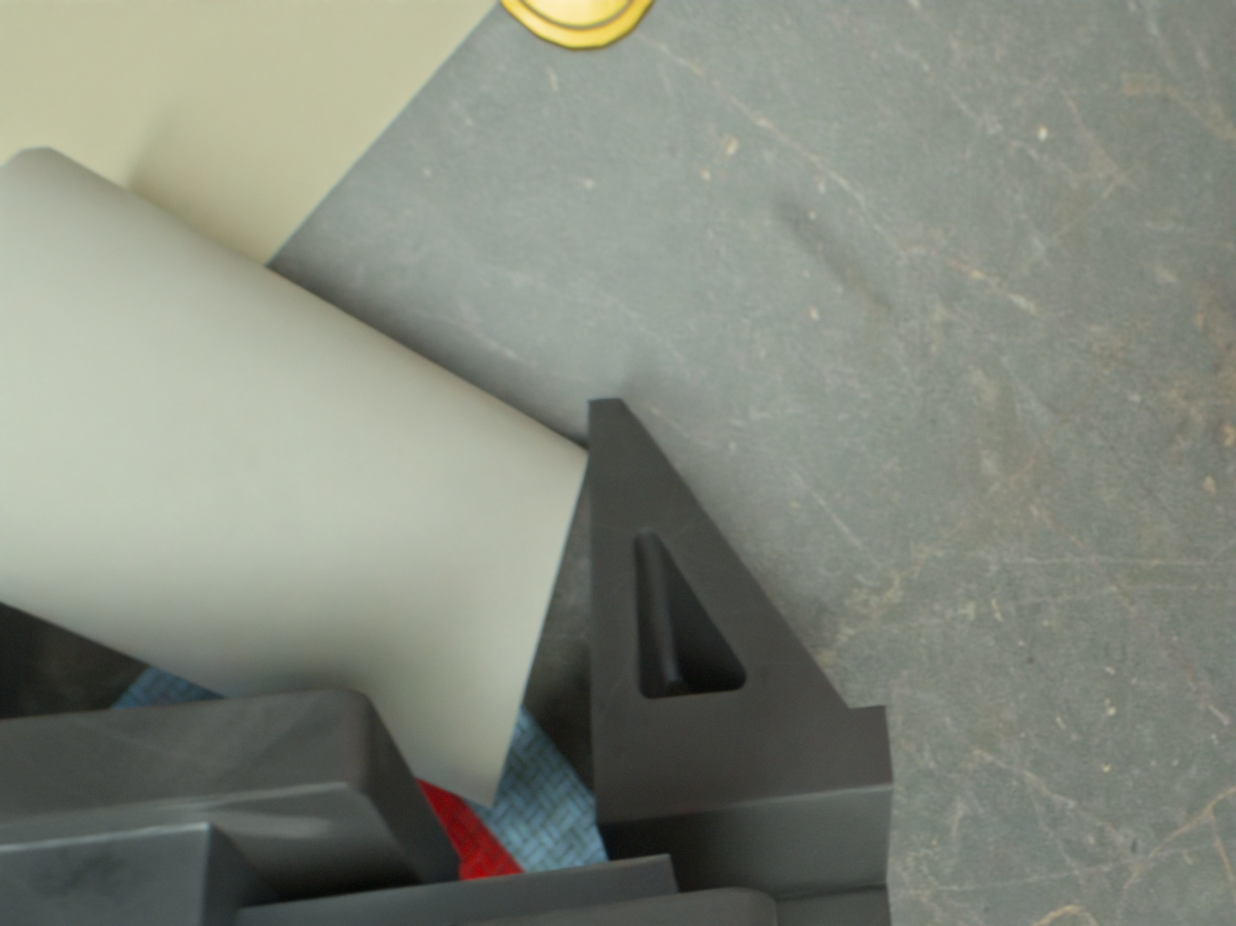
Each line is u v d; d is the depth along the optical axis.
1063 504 0.175
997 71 0.154
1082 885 0.197
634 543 0.128
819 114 0.150
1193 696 0.192
